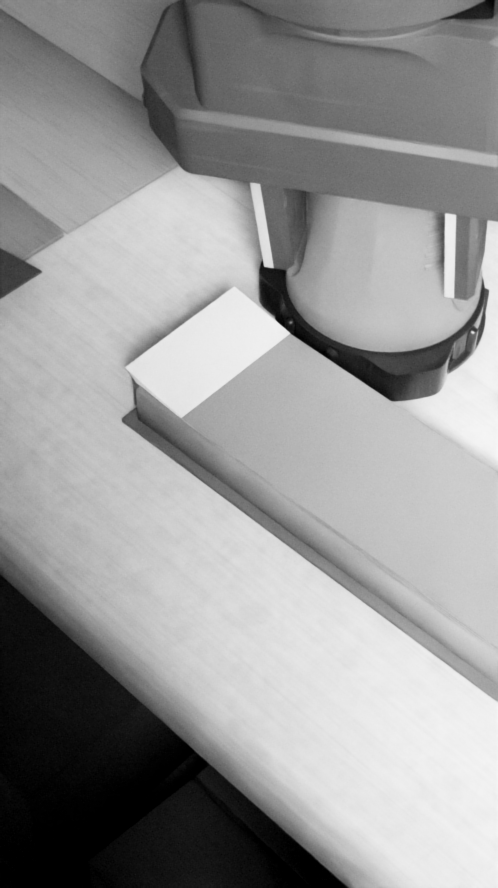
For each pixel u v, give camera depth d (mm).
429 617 461
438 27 389
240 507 495
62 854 1343
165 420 503
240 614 473
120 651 474
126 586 478
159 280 559
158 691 469
